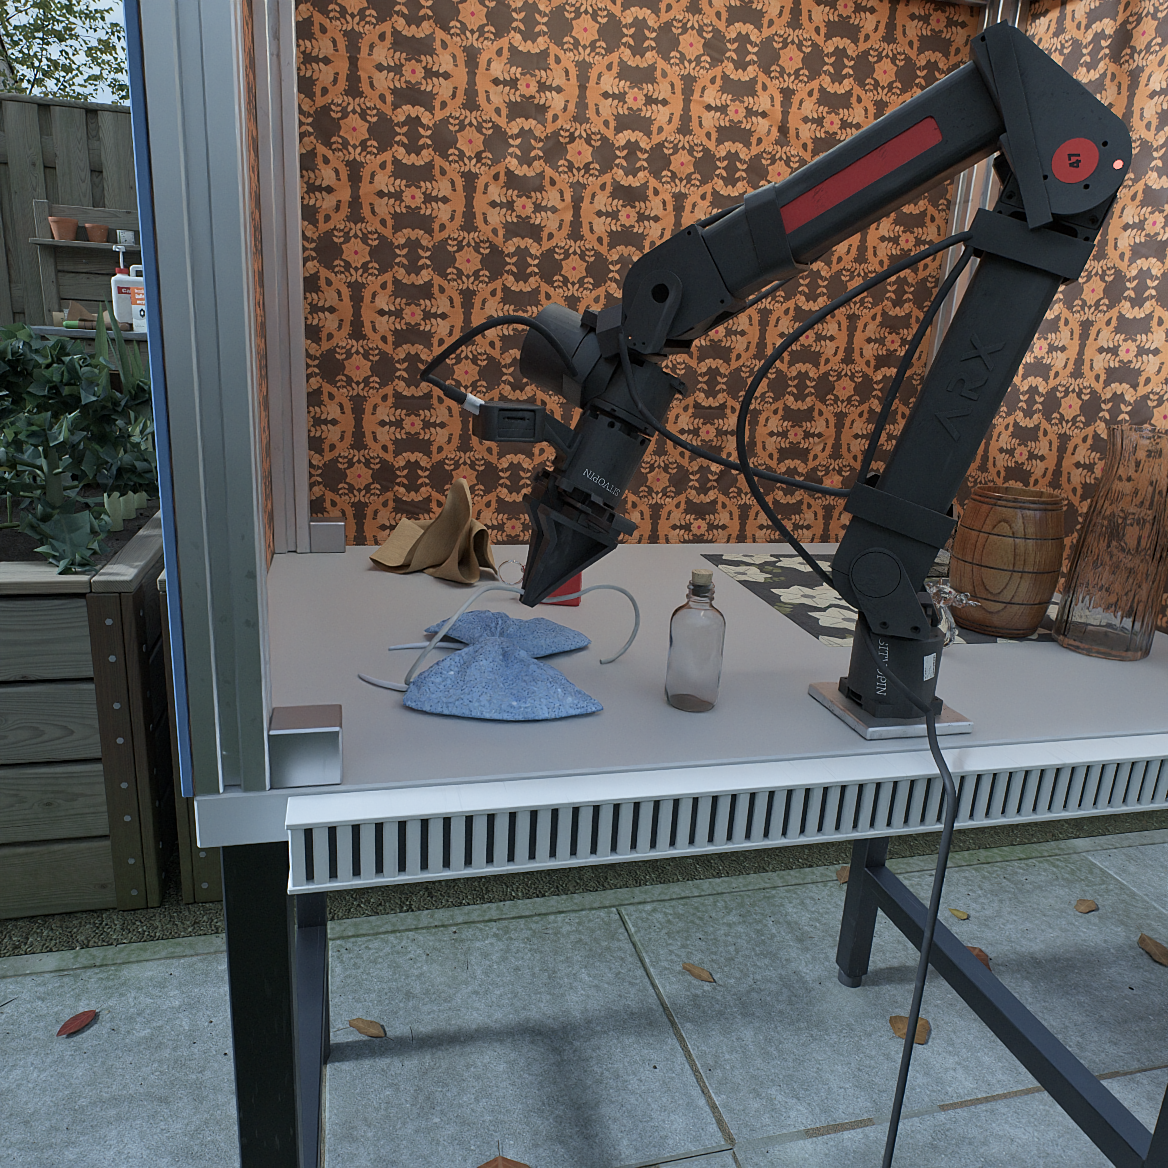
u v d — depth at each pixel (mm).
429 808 498
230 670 485
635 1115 1151
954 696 695
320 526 1019
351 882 494
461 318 1030
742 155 1056
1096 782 610
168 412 435
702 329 650
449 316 1026
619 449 649
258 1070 559
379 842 495
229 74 403
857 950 1383
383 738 573
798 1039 1293
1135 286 916
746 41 1023
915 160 544
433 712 615
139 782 1438
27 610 1333
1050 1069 985
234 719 493
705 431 1140
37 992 1305
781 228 577
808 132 1068
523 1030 1282
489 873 513
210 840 499
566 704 614
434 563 969
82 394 1421
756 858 1746
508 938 1476
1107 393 953
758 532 1197
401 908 1539
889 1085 1220
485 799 510
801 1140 1127
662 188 1045
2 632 1332
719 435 1146
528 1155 1087
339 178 960
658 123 1024
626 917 1547
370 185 969
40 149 3768
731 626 839
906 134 543
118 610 1359
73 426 1385
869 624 604
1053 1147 1136
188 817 1478
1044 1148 1134
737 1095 1191
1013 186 526
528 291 1040
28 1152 1057
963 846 1828
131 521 2050
